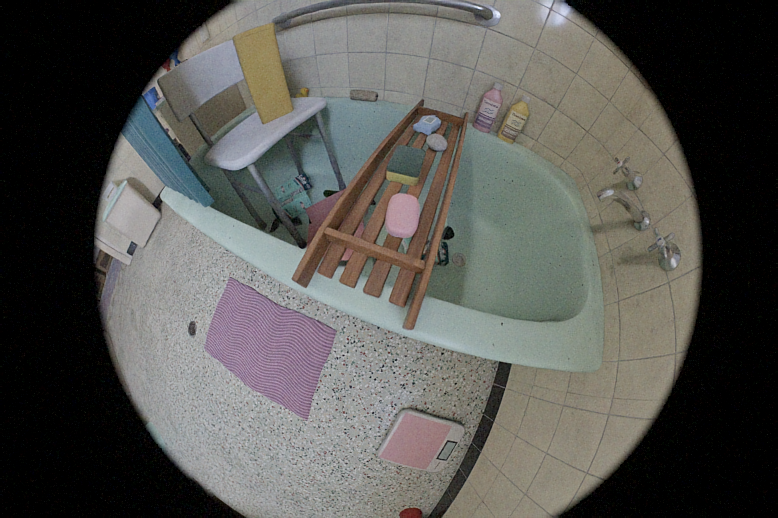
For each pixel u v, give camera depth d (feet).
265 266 0.888
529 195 1.931
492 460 1.167
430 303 0.893
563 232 1.510
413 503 1.179
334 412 1.850
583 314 0.912
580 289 1.097
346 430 1.750
